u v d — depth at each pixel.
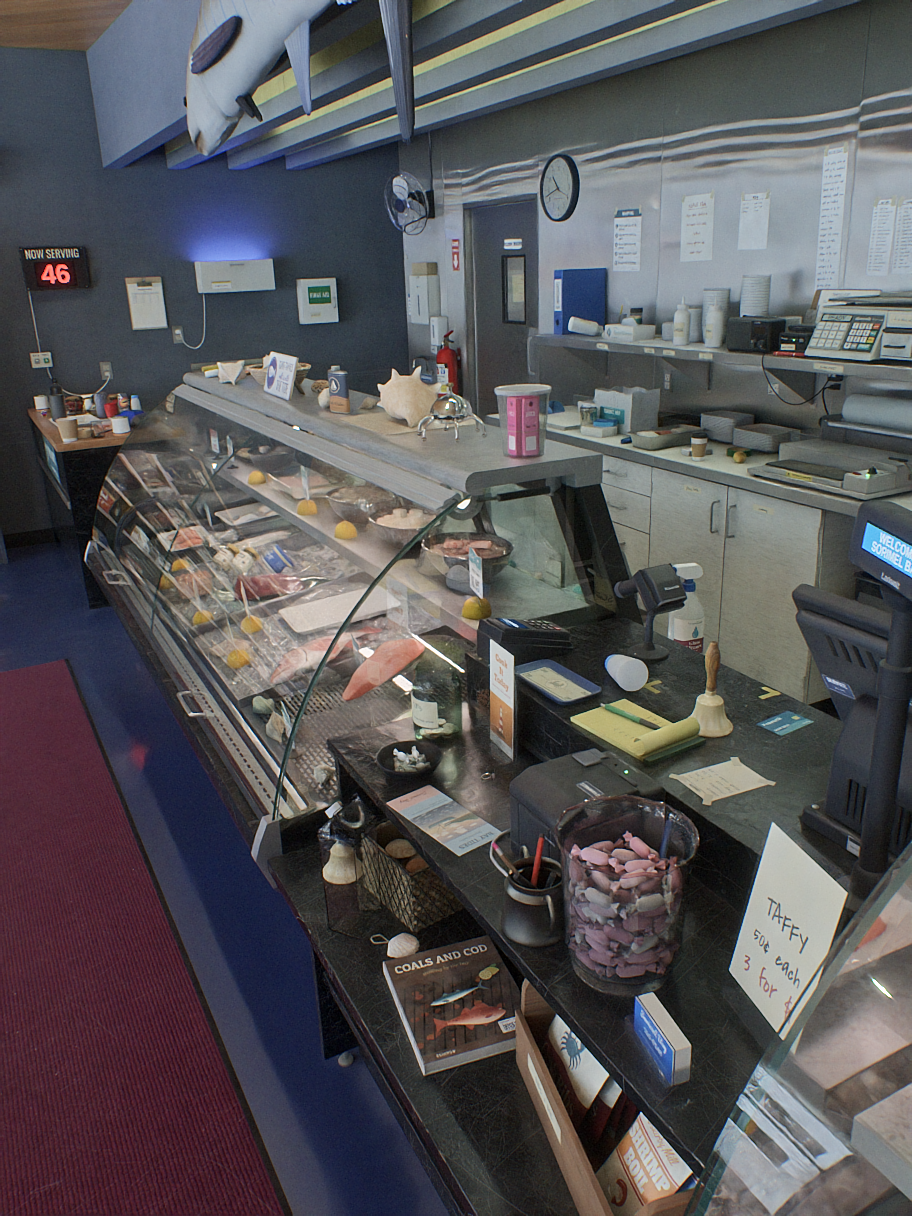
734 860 1.358
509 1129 1.315
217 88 2.862
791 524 3.426
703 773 1.514
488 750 1.850
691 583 2.358
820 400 3.934
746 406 4.307
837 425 3.658
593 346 4.539
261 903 2.721
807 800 1.430
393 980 1.567
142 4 4.389
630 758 1.568
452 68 3.622
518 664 1.942
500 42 3.312
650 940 1.187
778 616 3.569
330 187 6.691
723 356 3.796
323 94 3.752
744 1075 1.099
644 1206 1.030
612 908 1.183
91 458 4.951
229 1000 2.364
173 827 3.111
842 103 3.582
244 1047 2.220
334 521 2.997
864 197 3.575
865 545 1.119
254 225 6.529
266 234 6.583
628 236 4.800
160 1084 2.119
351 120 4.506
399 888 1.712
